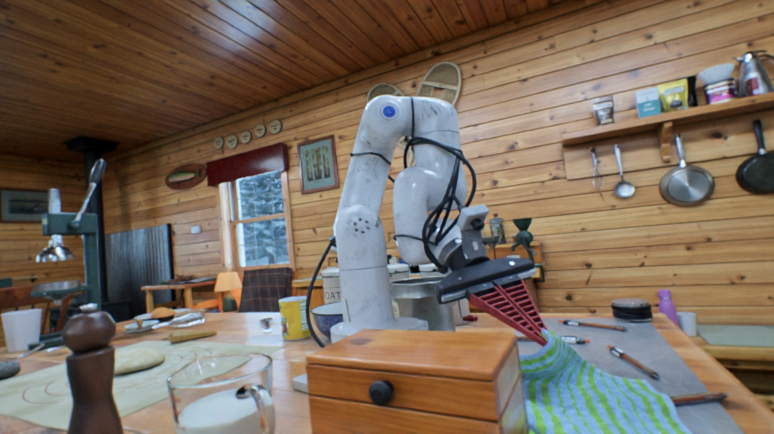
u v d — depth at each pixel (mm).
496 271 520
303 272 3425
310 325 548
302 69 3037
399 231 595
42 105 3247
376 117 588
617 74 2327
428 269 913
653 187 2233
